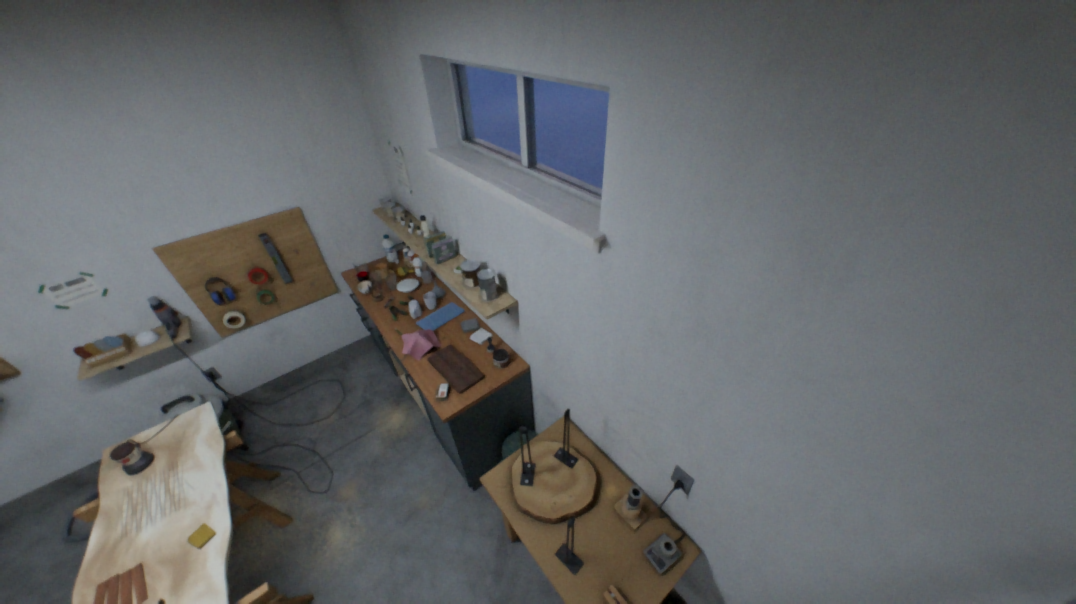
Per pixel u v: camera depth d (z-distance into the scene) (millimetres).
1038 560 696
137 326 2430
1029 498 670
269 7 2117
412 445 2858
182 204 2287
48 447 2427
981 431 686
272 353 3079
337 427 2993
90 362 2210
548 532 1668
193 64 2037
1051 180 508
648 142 988
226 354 2858
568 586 1512
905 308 702
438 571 2223
